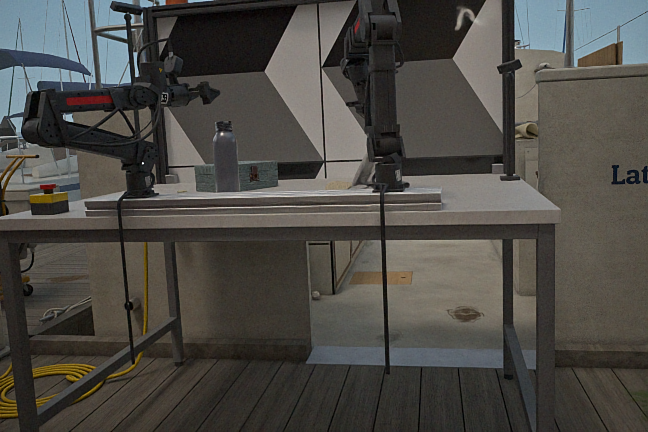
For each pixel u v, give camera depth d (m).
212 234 1.439
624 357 2.298
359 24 1.478
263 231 1.411
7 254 1.564
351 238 1.370
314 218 1.371
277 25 2.290
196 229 1.445
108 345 2.682
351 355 2.559
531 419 1.509
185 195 1.514
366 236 1.363
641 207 2.313
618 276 2.363
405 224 1.331
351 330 2.884
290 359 2.539
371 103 1.401
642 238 2.328
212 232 1.438
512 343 2.030
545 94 2.318
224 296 2.667
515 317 2.962
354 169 2.307
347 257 4.038
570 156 2.333
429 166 2.248
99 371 1.954
